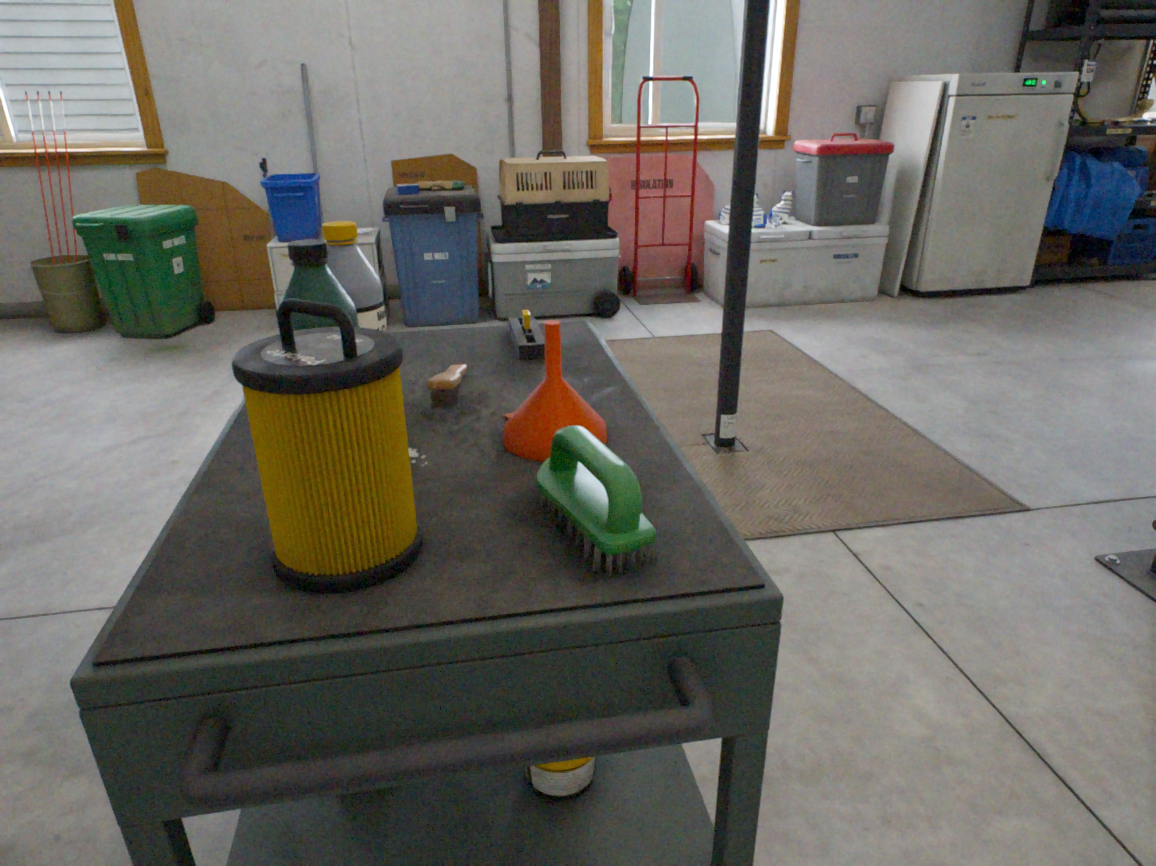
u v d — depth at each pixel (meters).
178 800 0.564
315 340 0.587
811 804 1.360
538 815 0.829
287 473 0.555
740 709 0.626
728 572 0.608
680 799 0.846
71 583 1.999
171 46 3.980
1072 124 4.465
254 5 3.971
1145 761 1.440
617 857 0.783
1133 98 4.991
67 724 1.553
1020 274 4.549
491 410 0.921
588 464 0.610
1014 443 2.712
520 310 4.183
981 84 4.063
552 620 0.562
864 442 2.711
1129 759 1.445
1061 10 4.554
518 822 0.821
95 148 4.168
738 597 0.585
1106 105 4.979
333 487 0.557
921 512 2.264
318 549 0.577
